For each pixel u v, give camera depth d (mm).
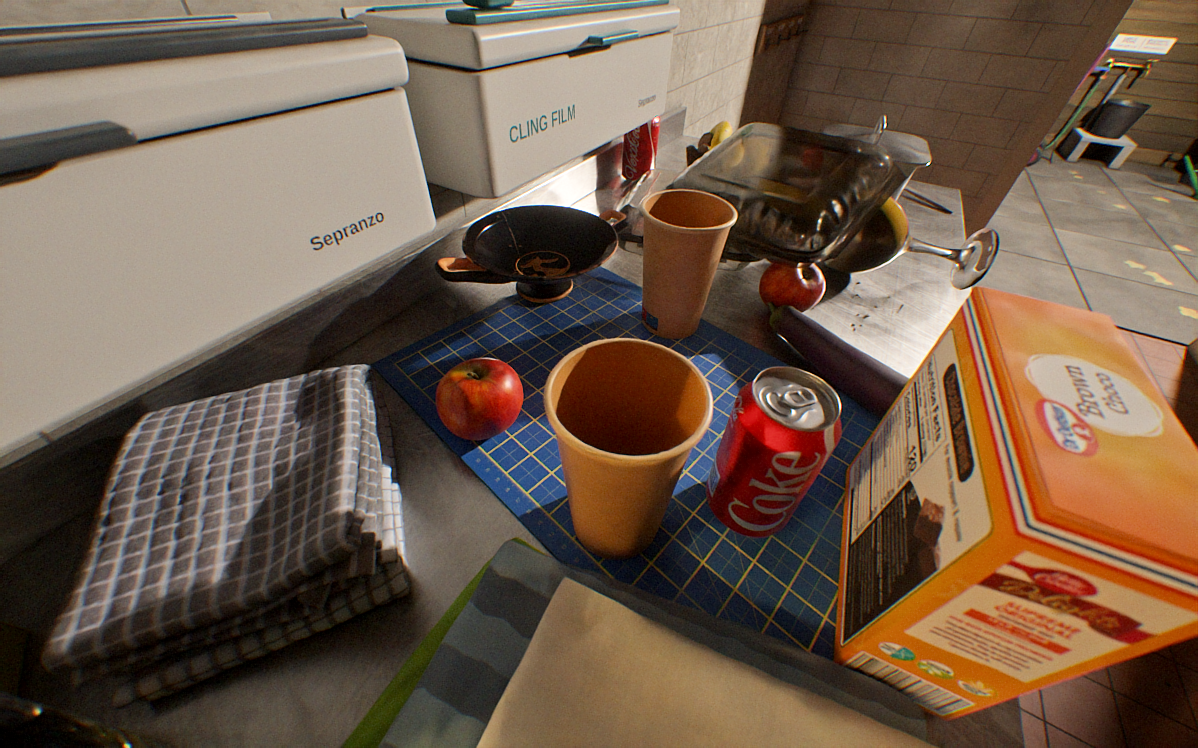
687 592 289
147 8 267
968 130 1800
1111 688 1022
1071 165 3917
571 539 312
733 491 291
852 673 243
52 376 193
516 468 353
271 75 219
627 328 493
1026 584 162
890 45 1770
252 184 233
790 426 241
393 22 342
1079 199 3308
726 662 231
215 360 353
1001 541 157
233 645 240
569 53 421
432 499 334
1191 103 3709
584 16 417
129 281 204
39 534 297
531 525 319
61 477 297
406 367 433
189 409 304
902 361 474
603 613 243
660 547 310
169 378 334
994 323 217
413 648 262
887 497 264
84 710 236
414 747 204
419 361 440
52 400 196
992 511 167
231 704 240
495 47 333
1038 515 144
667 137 986
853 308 545
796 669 243
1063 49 1558
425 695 220
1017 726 246
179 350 230
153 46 189
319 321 419
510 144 391
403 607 278
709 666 228
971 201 1926
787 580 297
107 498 255
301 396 318
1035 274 2439
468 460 357
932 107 1814
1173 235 2894
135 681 227
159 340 222
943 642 203
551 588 263
